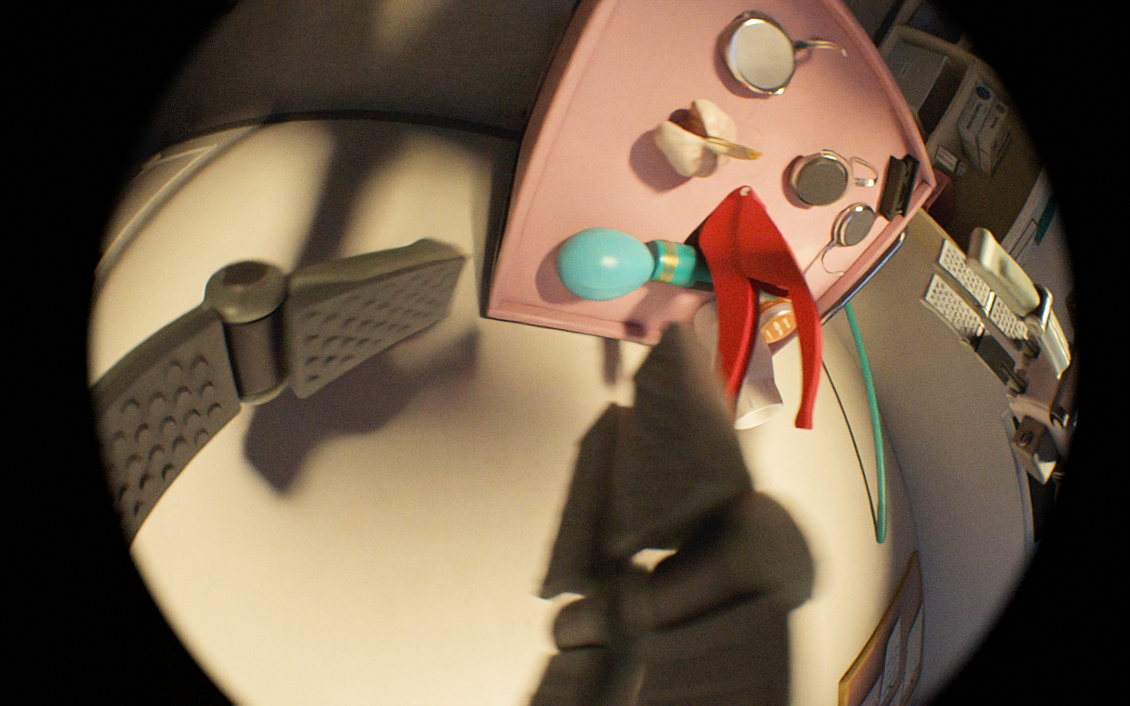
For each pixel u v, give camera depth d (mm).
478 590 178
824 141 170
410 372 264
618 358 383
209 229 201
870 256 266
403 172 458
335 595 124
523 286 287
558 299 307
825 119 153
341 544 152
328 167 390
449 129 664
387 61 500
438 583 169
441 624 149
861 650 191
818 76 123
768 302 334
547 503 246
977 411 366
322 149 419
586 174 204
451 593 169
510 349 328
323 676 69
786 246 169
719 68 136
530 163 177
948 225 466
